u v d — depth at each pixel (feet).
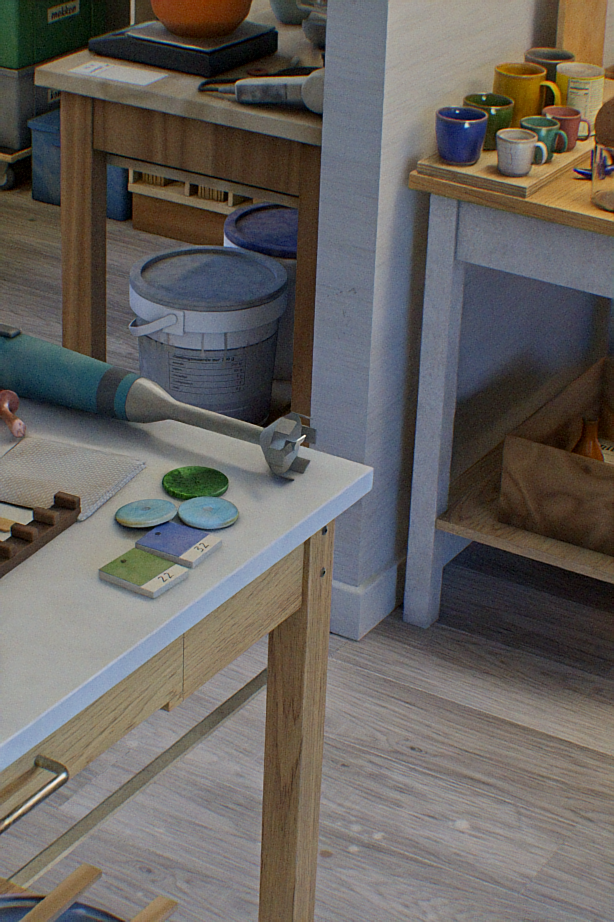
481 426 12.054
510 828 9.760
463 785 10.066
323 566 6.738
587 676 10.973
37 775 5.611
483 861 9.528
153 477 6.569
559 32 11.151
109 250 16.282
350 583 11.178
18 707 5.389
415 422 11.261
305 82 10.538
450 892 9.318
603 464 10.589
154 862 9.458
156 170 11.433
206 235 16.340
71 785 9.974
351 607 11.168
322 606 6.807
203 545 6.139
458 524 11.023
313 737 7.007
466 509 11.176
